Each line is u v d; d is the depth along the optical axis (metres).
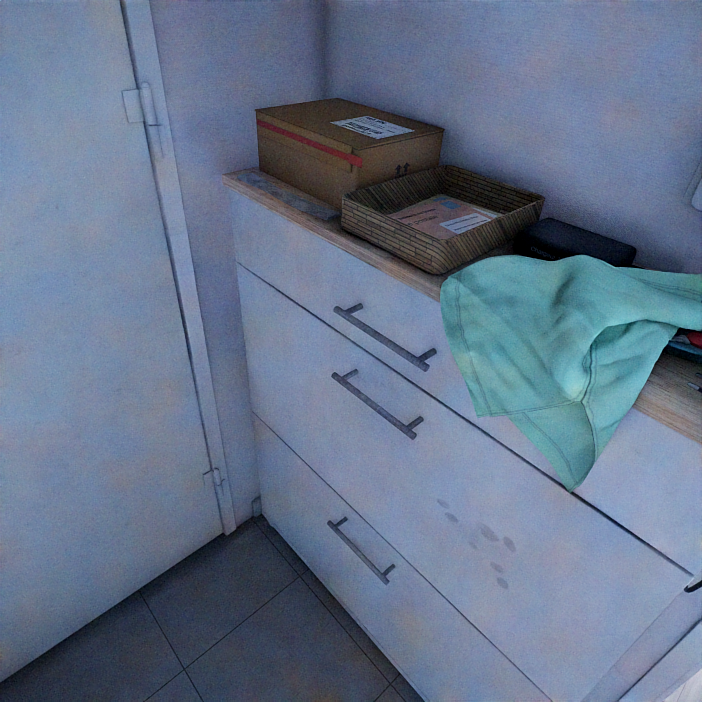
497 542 0.656
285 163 0.766
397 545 0.865
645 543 0.489
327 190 0.714
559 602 0.612
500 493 0.614
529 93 0.647
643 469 0.456
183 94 0.753
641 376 0.419
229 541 1.381
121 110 0.707
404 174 0.715
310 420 0.928
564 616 0.615
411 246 0.574
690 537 0.448
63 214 0.721
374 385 0.727
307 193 0.753
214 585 1.283
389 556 0.904
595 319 0.429
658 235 0.599
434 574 0.810
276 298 0.843
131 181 0.763
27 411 0.827
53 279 0.754
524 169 0.692
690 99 0.526
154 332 0.921
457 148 0.758
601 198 0.631
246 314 0.955
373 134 0.685
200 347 1.002
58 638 1.140
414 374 0.649
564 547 0.569
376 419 0.758
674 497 0.444
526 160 0.685
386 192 0.687
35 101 0.635
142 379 0.954
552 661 0.668
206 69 0.758
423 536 0.789
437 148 0.736
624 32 0.546
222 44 0.756
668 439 0.428
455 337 0.538
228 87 0.794
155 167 0.774
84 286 0.792
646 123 0.564
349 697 1.099
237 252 0.884
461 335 0.533
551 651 0.661
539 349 0.473
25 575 0.989
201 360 1.020
